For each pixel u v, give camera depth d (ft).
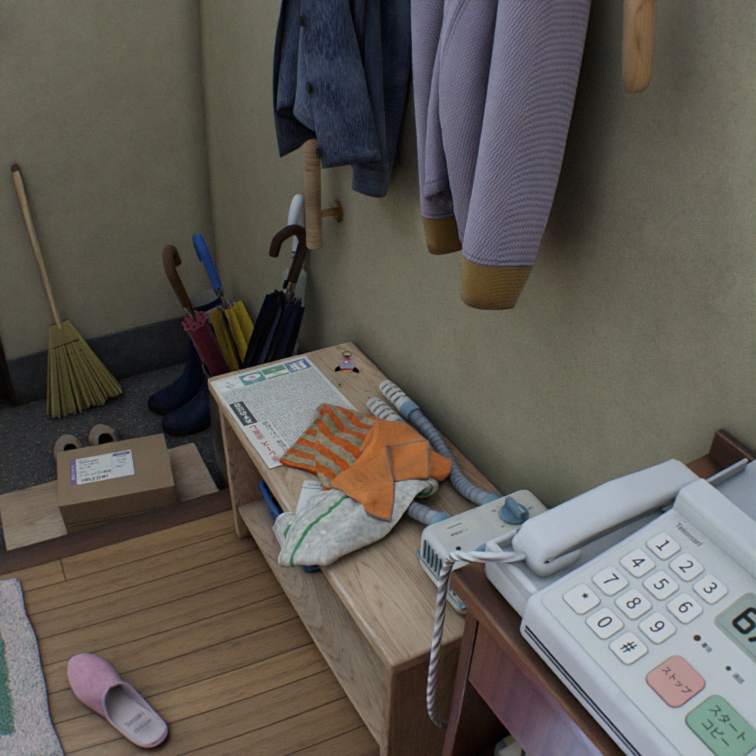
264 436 4.456
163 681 4.495
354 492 3.834
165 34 6.928
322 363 5.153
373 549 3.702
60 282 7.691
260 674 4.587
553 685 1.797
